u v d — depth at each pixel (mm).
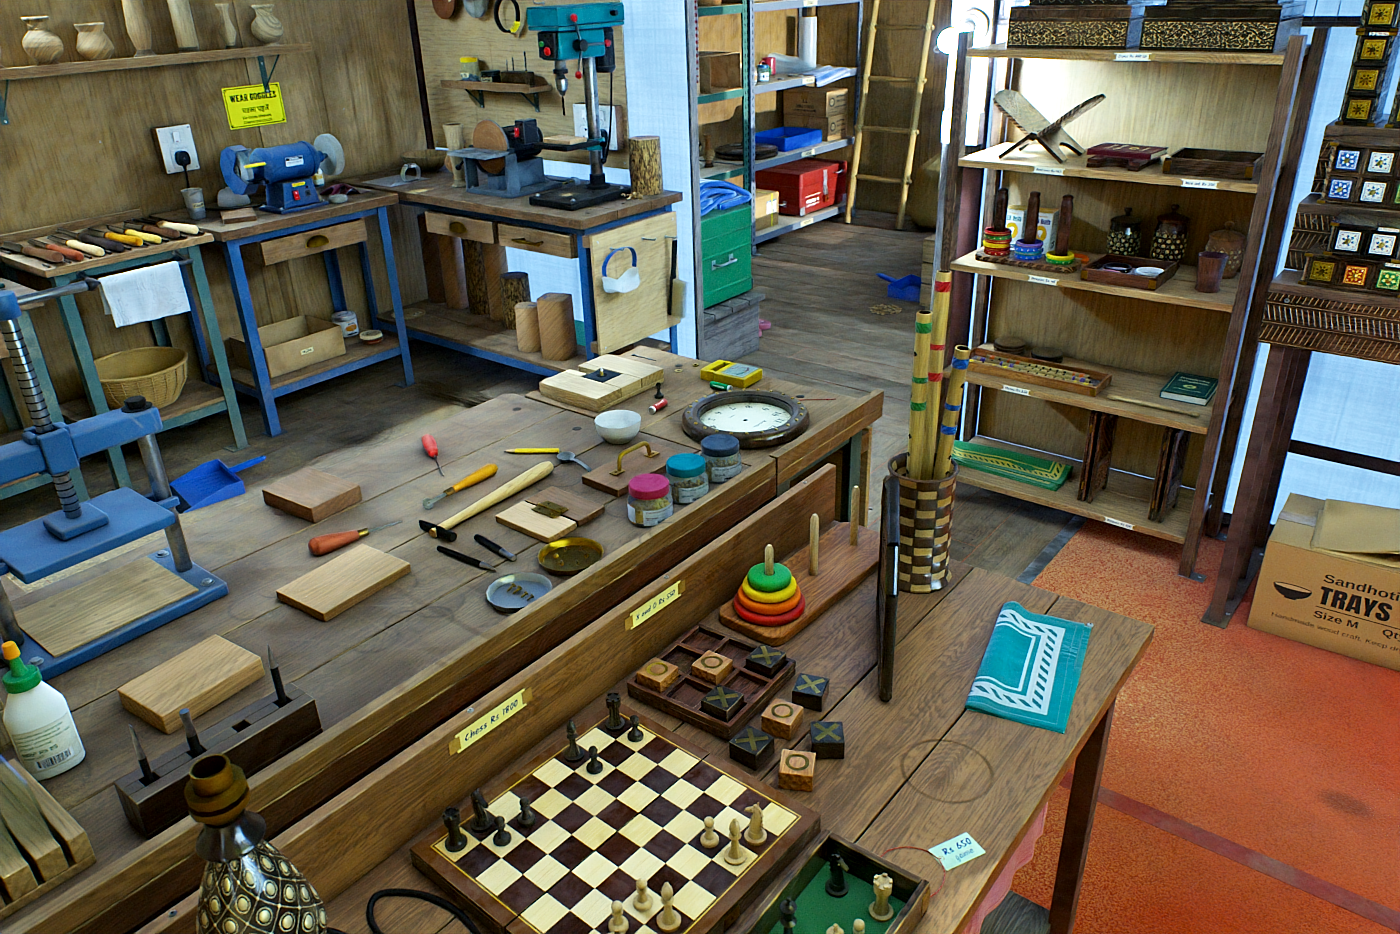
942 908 983
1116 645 1345
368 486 1724
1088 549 2987
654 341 4172
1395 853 1958
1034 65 2894
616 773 1127
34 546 1289
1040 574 2875
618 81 3865
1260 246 2426
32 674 1073
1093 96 2826
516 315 4064
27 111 3426
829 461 2105
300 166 3763
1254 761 2190
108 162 3659
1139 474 3136
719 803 1082
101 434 1305
